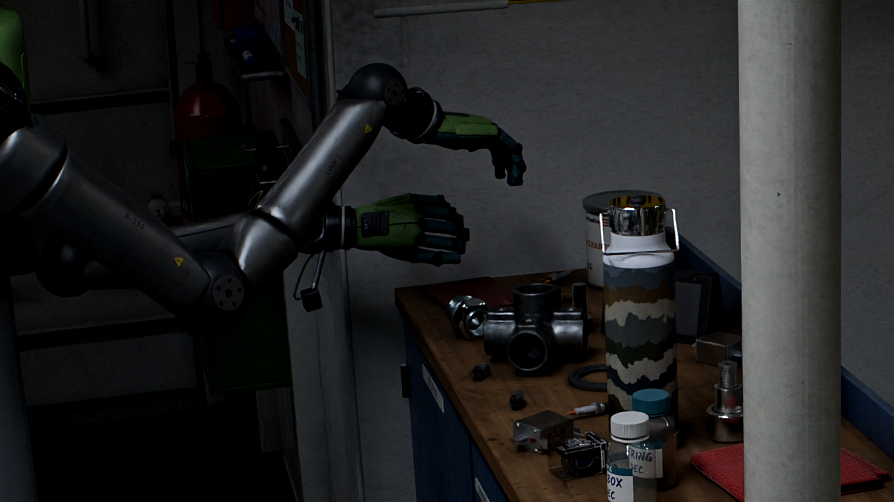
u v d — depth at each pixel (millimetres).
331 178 2291
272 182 3117
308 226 2276
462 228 2650
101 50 4660
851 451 2171
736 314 2617
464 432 2405
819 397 1803
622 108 2878
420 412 2754
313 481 3436
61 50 4624
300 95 3030
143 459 4564
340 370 3058
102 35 4649
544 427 2161
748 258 1773
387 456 2926
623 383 2128
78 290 2626
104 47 4660
